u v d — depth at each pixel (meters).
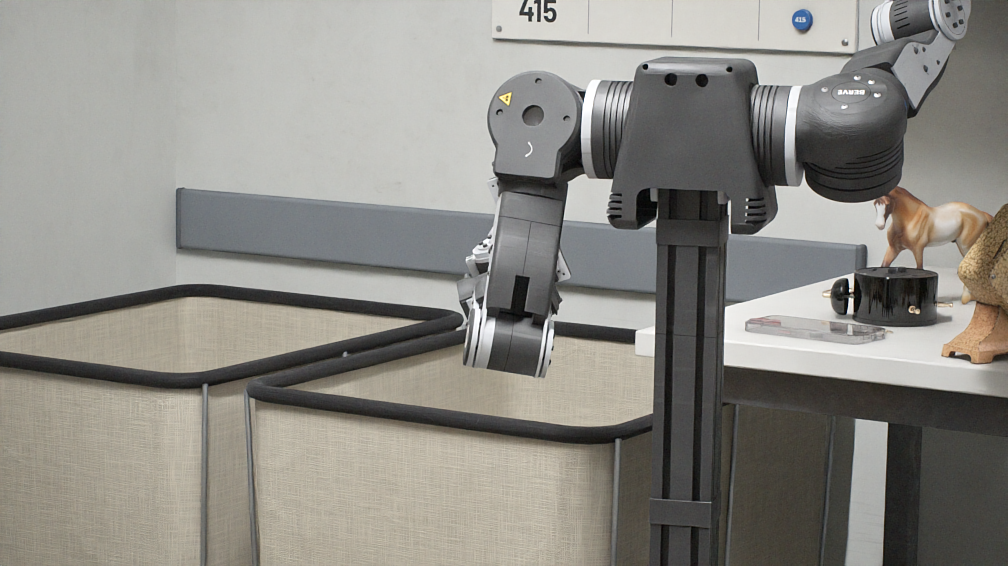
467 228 3.913
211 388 3.360
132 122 4.118
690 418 2.491
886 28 2.594
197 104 4.186
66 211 3.999
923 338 2.886
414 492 3.146
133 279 4.155
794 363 2.810
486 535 3.098
